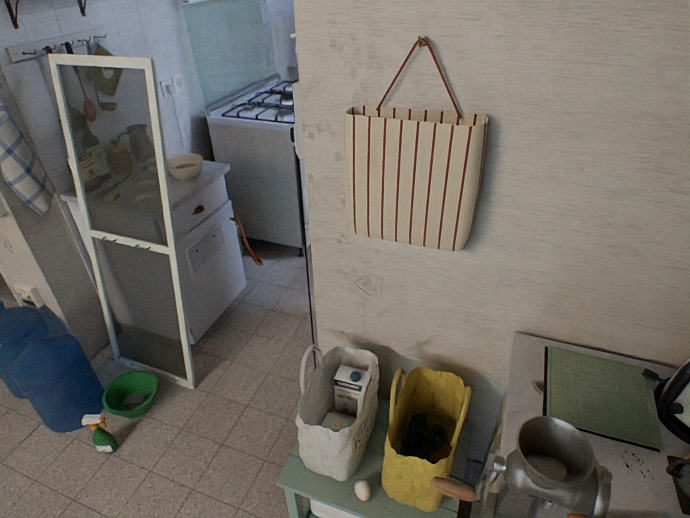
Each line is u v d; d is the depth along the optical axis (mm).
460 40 832
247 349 2287
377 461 1287
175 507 1635
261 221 2858
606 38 748
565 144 869
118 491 1684
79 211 1921
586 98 811
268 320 2463
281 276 2789
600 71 779
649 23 715
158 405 2010
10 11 1550
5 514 1607
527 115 864
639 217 894
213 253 2188
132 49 2104
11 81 1613
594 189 896
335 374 1411
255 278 2776
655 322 1010
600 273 993
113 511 1621
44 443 1851
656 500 781
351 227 1083
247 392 2066
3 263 1981
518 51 808
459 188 912
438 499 1108
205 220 2082
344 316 1368
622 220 910
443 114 911
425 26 840
